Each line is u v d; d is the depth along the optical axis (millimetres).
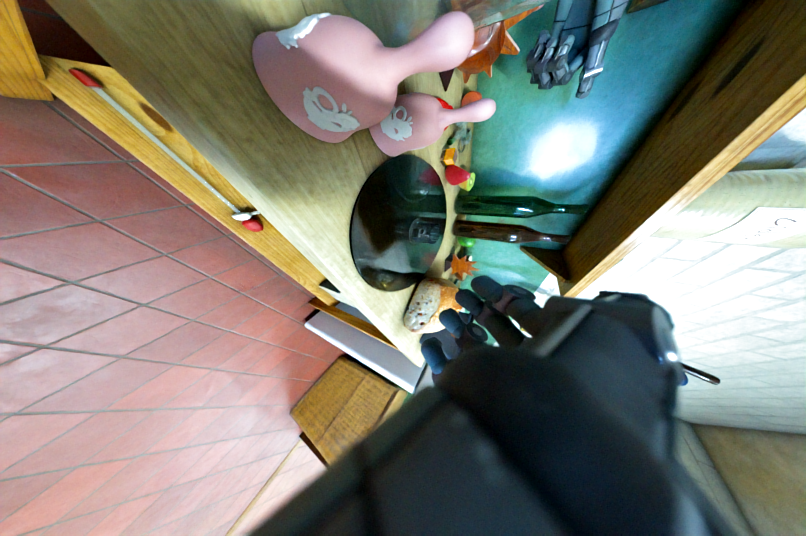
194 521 754
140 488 583
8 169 321
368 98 88
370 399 1054
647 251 467
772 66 171
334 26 70
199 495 743
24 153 329
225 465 804
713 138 206
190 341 593
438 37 65
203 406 673
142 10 60
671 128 273
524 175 459
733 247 388
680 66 263
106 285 435
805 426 687
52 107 338
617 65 284
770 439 793
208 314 614
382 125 150
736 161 194
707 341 593
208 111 78
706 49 246
